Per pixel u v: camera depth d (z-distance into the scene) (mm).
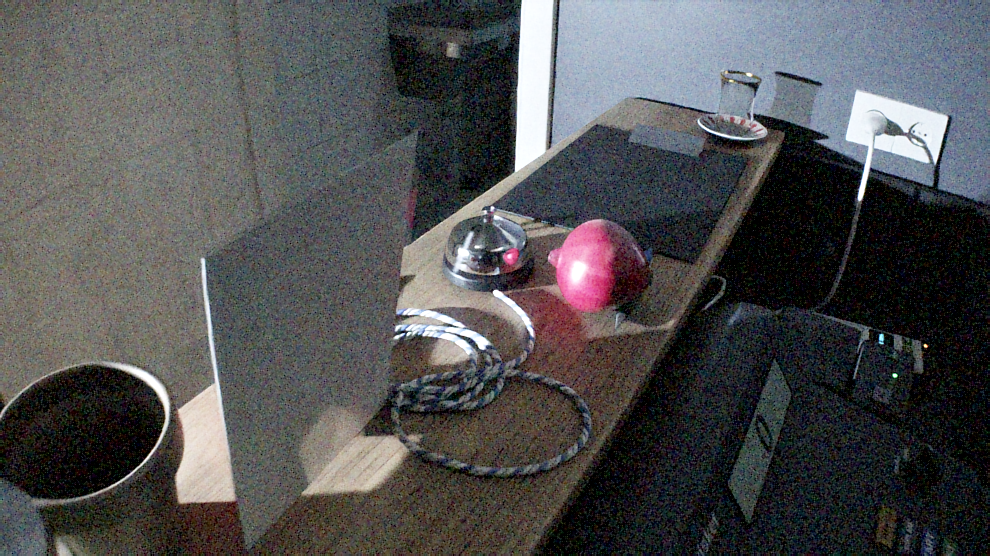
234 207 1739
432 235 679
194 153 1564
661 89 1095
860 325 913
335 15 2094
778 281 1077
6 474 277
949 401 818
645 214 727
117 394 348
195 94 1509
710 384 503
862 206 966
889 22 854
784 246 1065
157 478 290
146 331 1565
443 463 417
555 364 513
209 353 1791
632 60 1096
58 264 1284
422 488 406
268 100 1765
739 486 448
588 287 526
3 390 1198
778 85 990
